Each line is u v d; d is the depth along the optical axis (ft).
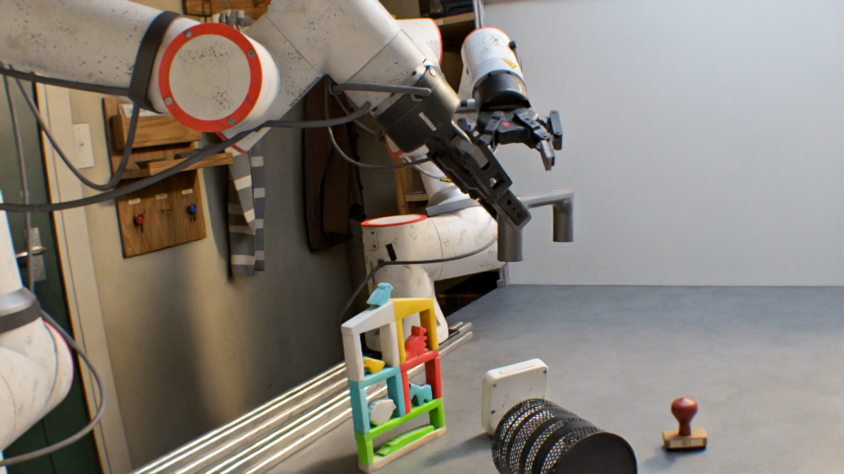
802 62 4.578
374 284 4.137
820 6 4.450
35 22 1.701
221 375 7.412
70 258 5.853
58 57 1.733
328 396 3.822
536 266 5.850
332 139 4.302
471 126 3.160
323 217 8.392
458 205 4.279
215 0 7.304
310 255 8.719
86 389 5.956
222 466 2.841
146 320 6.601
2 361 2.196
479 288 6.973
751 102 4.800
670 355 3.830
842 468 2.380
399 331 2.969
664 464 2.645
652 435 2.906
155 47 1.716
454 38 7.407
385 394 3.767
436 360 3.132
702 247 5.149
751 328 4.086
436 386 3.142
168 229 6.806
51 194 5.715
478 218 4.282
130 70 1.735
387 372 2.931
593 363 3.868
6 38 1.716
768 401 3.055
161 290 6.767
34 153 5.624
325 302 8.949
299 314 8.520
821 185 4.653
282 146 8.313
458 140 2.194
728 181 4.975
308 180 8.365
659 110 5.139
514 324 4.805
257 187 7.544
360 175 9.106
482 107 3.220
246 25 7.202
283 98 2.092
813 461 2.470
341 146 8.302
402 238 4.040
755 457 2.580
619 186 5.391
